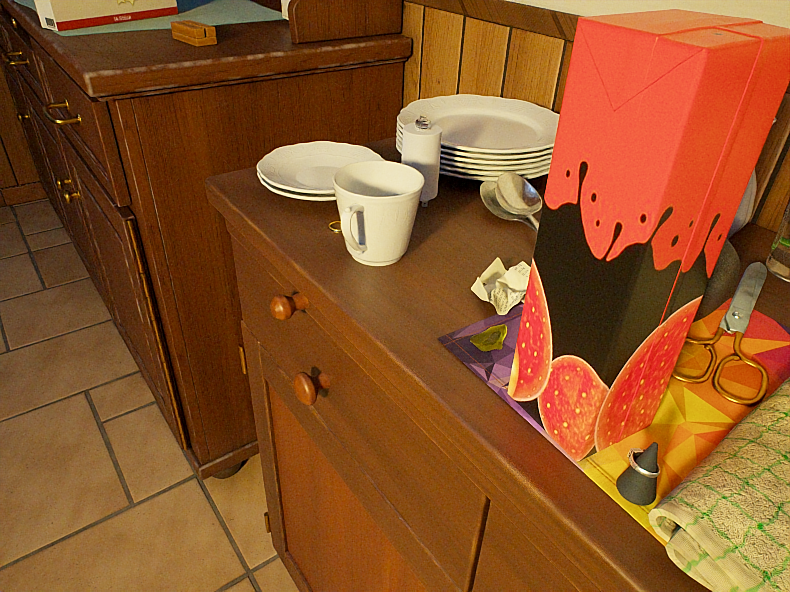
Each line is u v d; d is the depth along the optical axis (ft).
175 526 3.948
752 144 0.851
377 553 2.105
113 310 4.834
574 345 1.040
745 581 0.863
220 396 3.726
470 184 2.225
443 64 3.093
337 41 3.032
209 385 3.628
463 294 1.605
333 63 2.982
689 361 1.394
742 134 0.825
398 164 1.731
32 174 7.693
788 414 1.121
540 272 1.071
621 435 1.155
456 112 2.528
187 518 4.000
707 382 1.335
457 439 1.249
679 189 0.818
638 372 1.051
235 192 2.092
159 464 4.363
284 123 3.067
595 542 0.998
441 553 1.608
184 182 2.900
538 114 2.456
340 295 1.580
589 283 0.967
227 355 3.597
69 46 2.714
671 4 2.072
